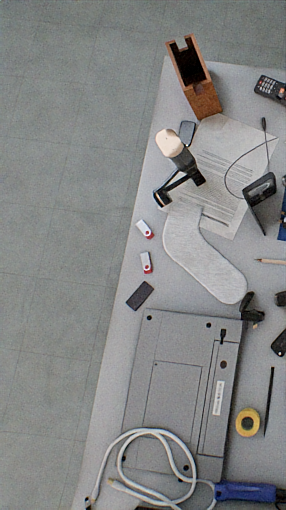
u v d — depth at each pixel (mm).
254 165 1130
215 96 1073
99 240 1891
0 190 1942
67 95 2043
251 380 1014
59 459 1699
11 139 1995
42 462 1698
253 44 2099
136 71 2069
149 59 2083
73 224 1907
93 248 1883
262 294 1057
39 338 1801
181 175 1125
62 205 1926
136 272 1070
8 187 1945
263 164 1131
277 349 1016
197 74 1177
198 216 1094
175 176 1124
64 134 2000
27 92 2047
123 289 1061
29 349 1791
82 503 959
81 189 1942
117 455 954
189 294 1058
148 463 950
